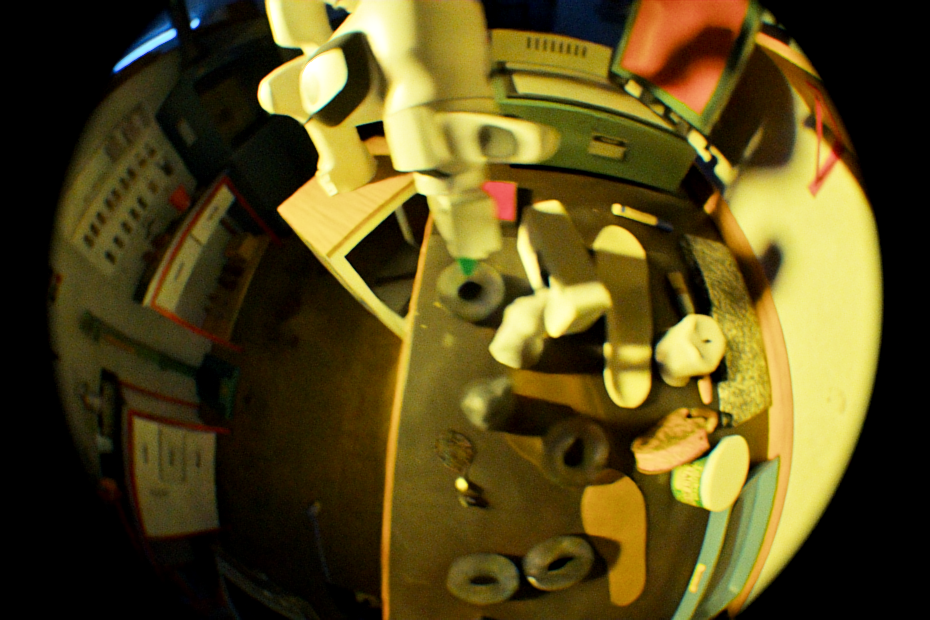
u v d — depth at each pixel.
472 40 0.093
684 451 0.122
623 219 0.343
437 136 0.131
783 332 0.151
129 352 0.377
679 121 0.274
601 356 0.246
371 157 0.576
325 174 0.527
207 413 0.965
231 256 1.271
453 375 0.251
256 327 1.278
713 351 0.165
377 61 0.101
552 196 0.371
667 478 0.162
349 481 0.859
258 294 1.407
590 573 0.119
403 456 0.212
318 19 0.169
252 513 0.669
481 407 0.138
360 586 0.530
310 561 0.575
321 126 0.390
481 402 0.140
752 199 0.218
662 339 0.229
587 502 0.168
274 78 0.228
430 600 0.117
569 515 0.167
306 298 1.351
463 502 0.177
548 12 1.545
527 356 0.219
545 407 0.228
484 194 0.164
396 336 1.203
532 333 0.155
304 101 0.133
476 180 0.174
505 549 0.154
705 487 0.102
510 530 0.166
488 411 0.135
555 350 0.255
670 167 0.313
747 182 0.219
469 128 0.124
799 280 0.117
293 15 0.128
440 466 0.206
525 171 0.408
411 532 0.169
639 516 0.144
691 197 0.381
